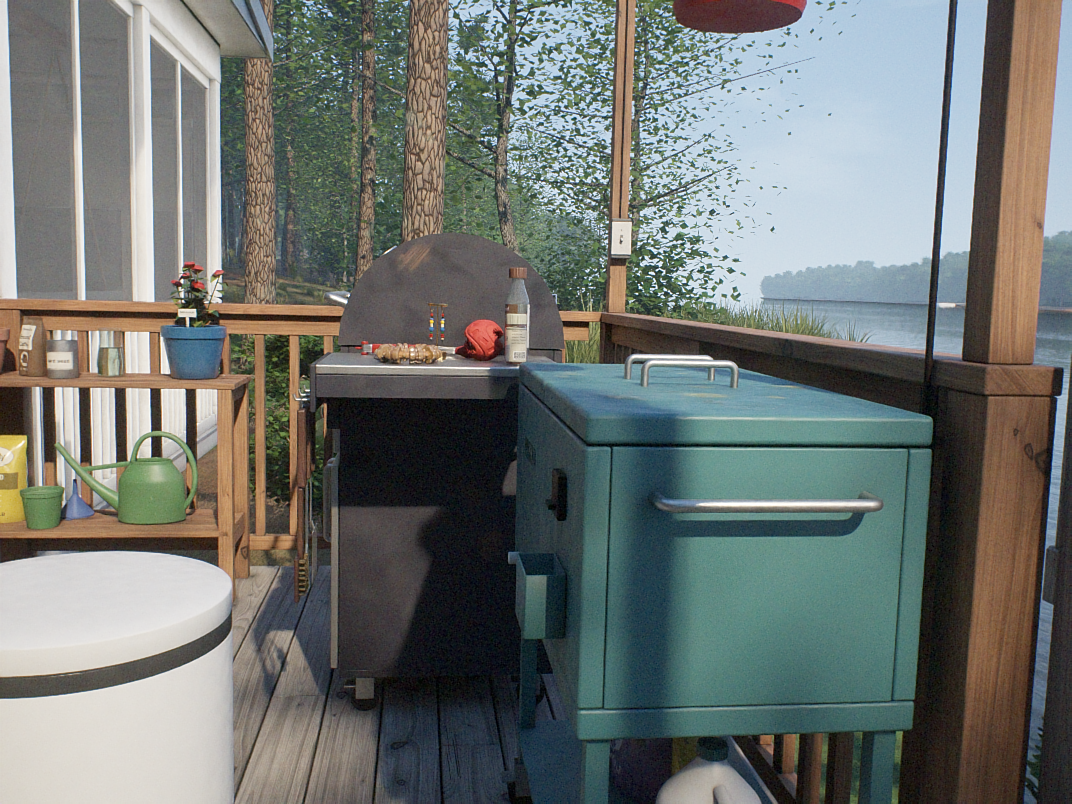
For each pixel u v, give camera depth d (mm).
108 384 3068
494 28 22531
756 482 1168
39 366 3172
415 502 2325
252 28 6600
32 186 3836
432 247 2257
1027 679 1195
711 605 1178
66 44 4183
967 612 1185
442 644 2371
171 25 5648
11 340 3337
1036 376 1152
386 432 2298
